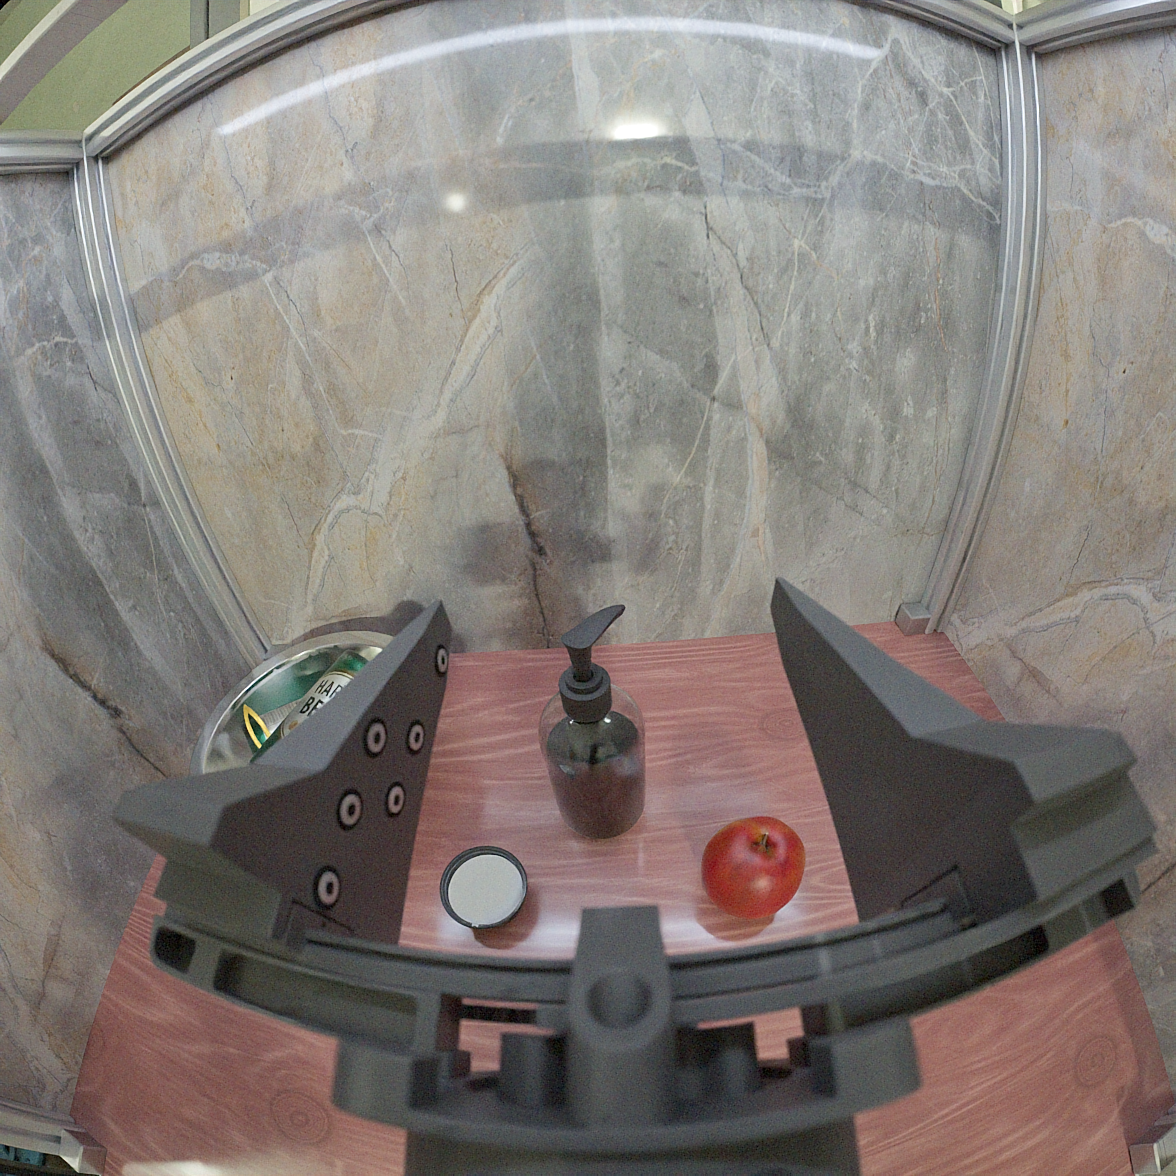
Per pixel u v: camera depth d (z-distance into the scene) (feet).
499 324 1.038
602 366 1.110
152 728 1.079
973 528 1.291
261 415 1.127
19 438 0.602
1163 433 0.539
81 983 0.517
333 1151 0.445
